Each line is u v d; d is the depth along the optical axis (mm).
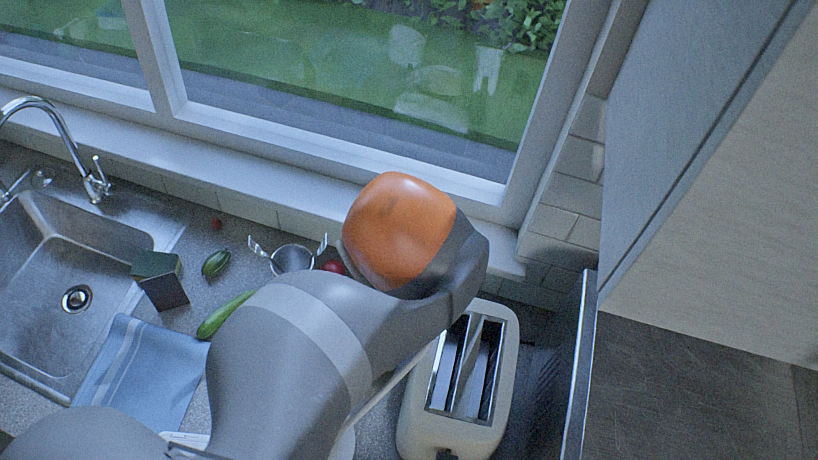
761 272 355
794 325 389
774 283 360
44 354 1053
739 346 434
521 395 949
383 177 539
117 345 916
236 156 1069
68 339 1084
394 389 937
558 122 795
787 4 232
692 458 611
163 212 1130
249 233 1121
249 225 1134
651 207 379
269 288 434
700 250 359
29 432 296
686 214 338
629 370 687
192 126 1063
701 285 387
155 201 1145
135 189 1166
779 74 242
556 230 873
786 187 293
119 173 1159
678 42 404
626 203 449
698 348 716
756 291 373
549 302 1043
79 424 304
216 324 952
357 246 525
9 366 862
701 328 430
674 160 354
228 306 974
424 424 717
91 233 1183
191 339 938
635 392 667
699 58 347
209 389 382
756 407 661
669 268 384
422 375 763
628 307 437
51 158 1203
